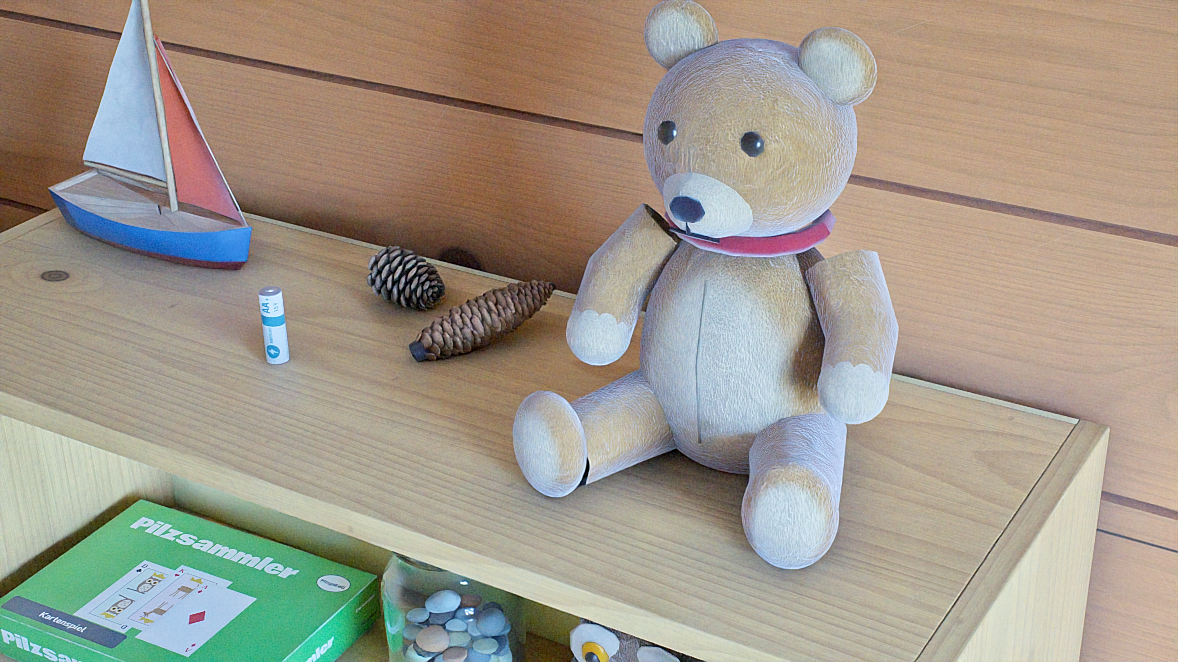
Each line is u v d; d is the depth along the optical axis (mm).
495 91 1156
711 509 930
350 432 1011
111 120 1233
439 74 1175
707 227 852
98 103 1371
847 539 902
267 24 1240
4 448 1311
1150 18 907
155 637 1256
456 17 1147
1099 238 972
